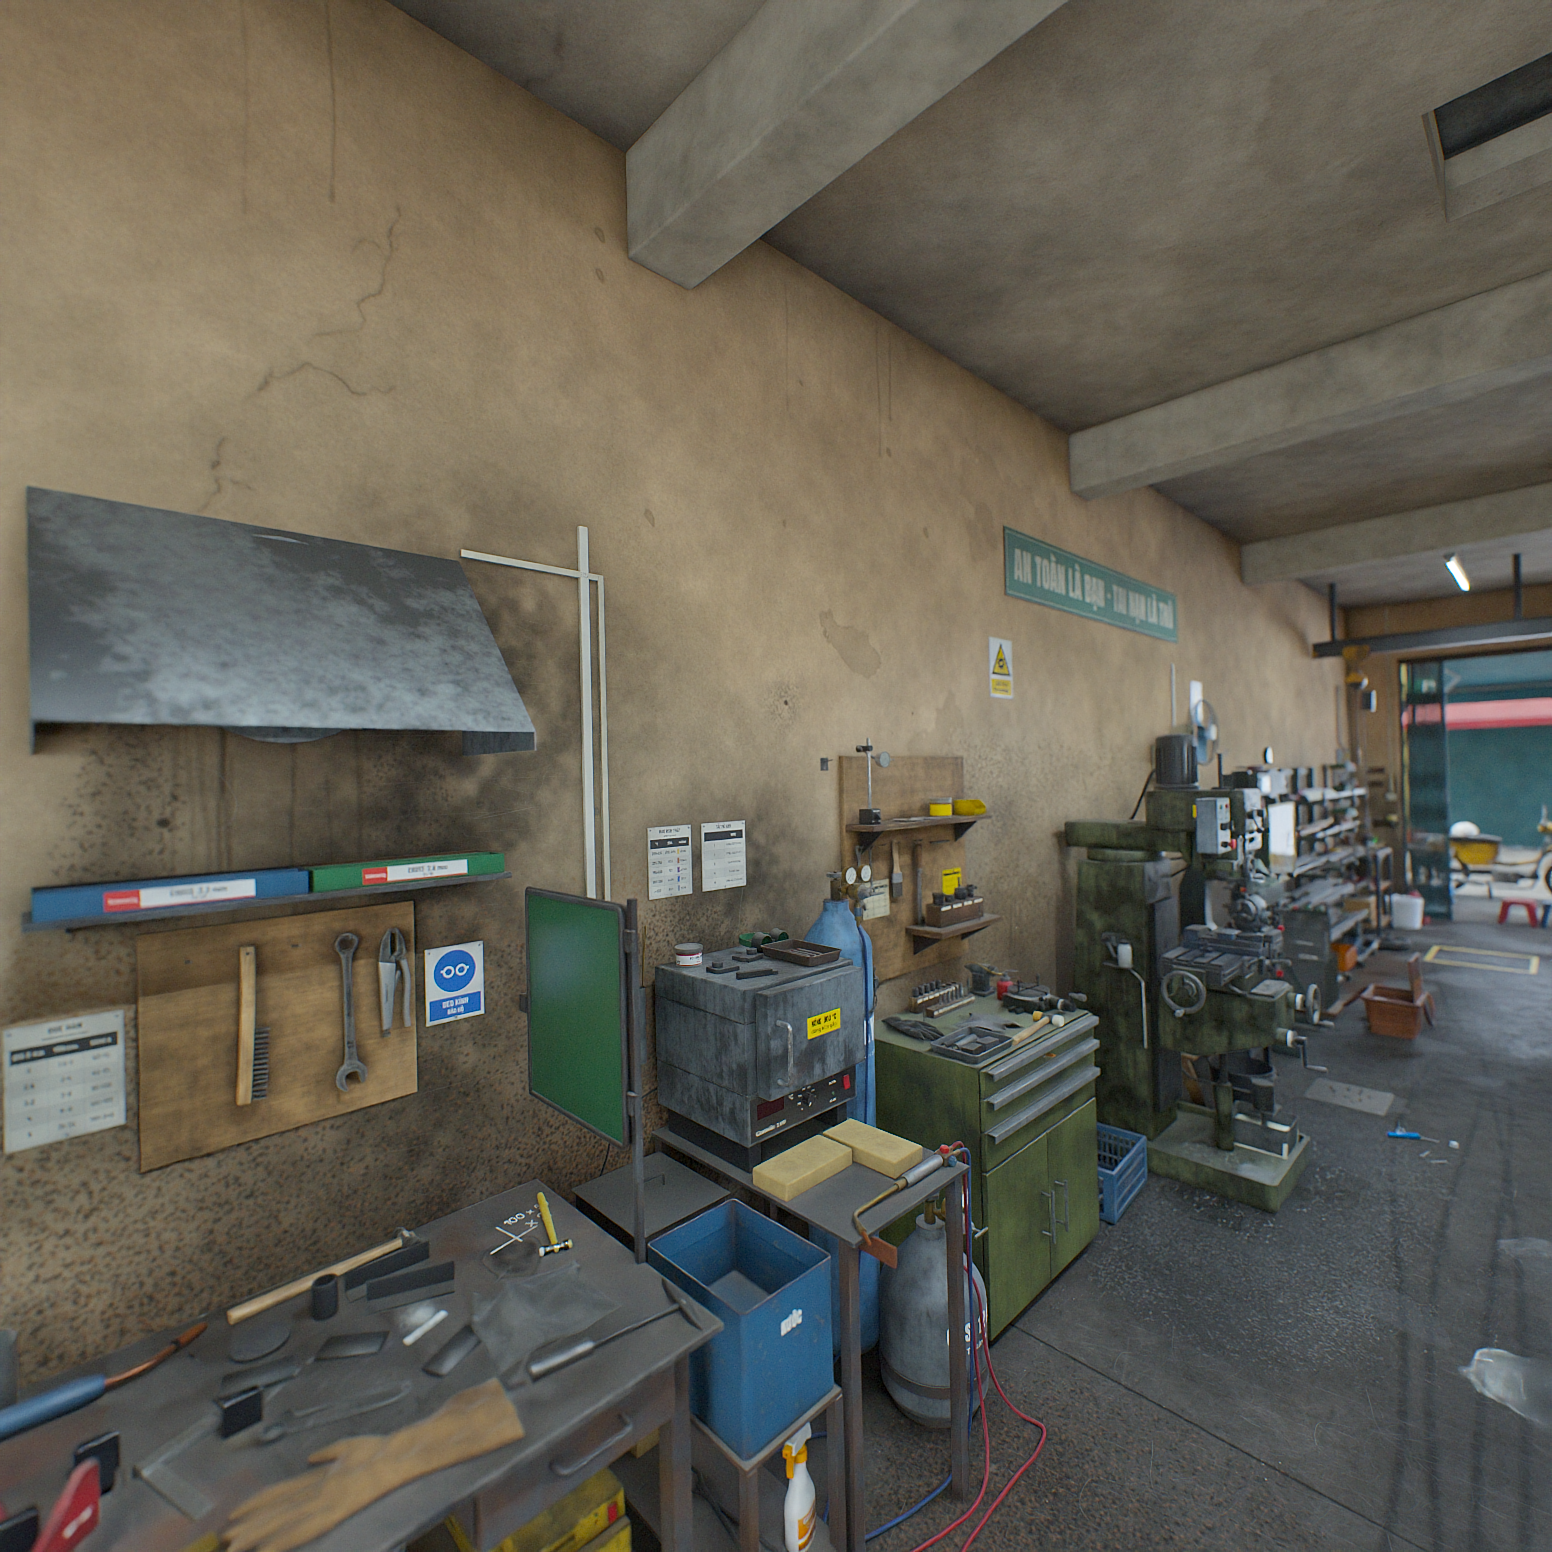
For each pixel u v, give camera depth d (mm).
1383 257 2657
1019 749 3594
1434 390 3002
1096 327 3039
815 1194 1754
